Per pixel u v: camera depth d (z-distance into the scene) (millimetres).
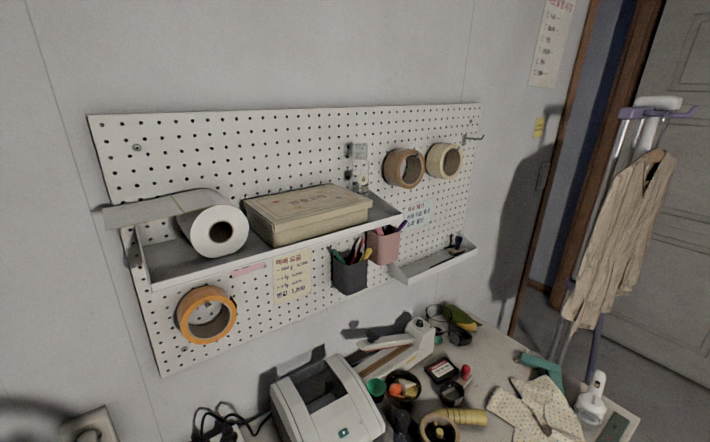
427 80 866
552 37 1151
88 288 557
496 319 1669
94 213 528
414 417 868
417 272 994
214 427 812
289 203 617
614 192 852
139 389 667
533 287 2725
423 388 951
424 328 1033
